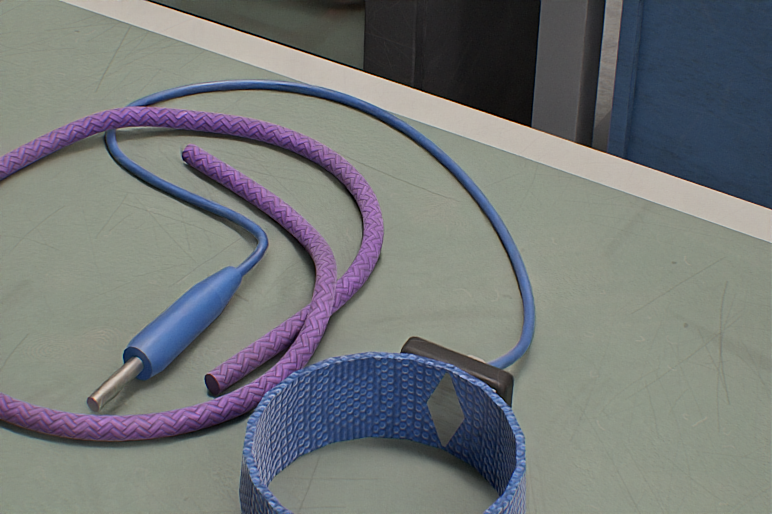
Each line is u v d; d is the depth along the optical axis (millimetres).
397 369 421
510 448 405
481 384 412
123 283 476
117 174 517
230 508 410
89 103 548
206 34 588
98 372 447
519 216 507
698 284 484
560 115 1827
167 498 412
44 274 478
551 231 501
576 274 486
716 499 417
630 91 1772
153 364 440
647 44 1752
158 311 467
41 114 542
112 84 557
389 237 497
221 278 465
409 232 499
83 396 439
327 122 543
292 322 456
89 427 423
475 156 531
